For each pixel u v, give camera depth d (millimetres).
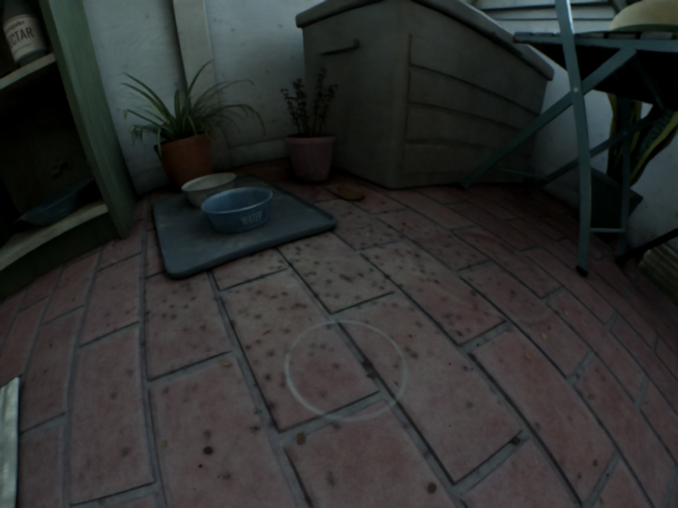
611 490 128
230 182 529
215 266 381
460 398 220
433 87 374
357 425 216
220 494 187
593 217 471
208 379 256
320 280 340
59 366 283
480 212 489
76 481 190
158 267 400
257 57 541
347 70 438
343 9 300
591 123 377
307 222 444
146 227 532
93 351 293
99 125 386
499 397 218
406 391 231
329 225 417
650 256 323
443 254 371
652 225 343
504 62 330
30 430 225
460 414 211
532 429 190
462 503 166
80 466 200
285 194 548
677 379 167
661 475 109
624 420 166
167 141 623
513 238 413
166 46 420
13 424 217
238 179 668
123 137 584
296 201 515
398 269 348
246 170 758
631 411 169
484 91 401
